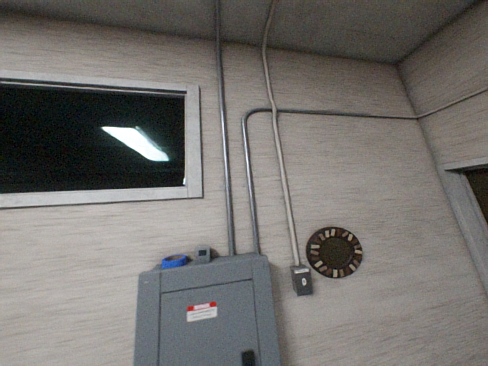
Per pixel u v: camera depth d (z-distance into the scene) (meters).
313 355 0.550
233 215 0.621
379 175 0.803
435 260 0.736
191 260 0.550
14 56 0.622
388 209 0.760
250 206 0.630
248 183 0.650
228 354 0.429
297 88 0.850
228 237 0.587
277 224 0.644
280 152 0.711
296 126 0.785
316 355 0.552
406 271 0.695
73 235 0.513
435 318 0.665
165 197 0.580
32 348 0.433
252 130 0.734
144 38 0.753
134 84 0.670
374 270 0.670
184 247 0.562
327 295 0.609
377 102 0.938
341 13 0.747
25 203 0.500
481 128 0.737
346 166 0.779
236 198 0.640
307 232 0.658
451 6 0.746
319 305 0.595
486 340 0.682
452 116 0.824
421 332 0.639
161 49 0.755
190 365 0.409
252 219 0.615
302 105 0.827
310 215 0.680
